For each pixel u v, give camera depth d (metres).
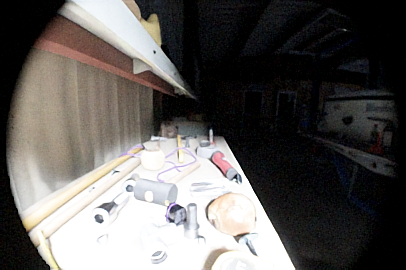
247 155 3.926
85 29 0.351
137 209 0.394
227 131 8.413
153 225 0.292
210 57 8.746
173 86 1.389
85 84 0.640
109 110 0.829
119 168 0.666
